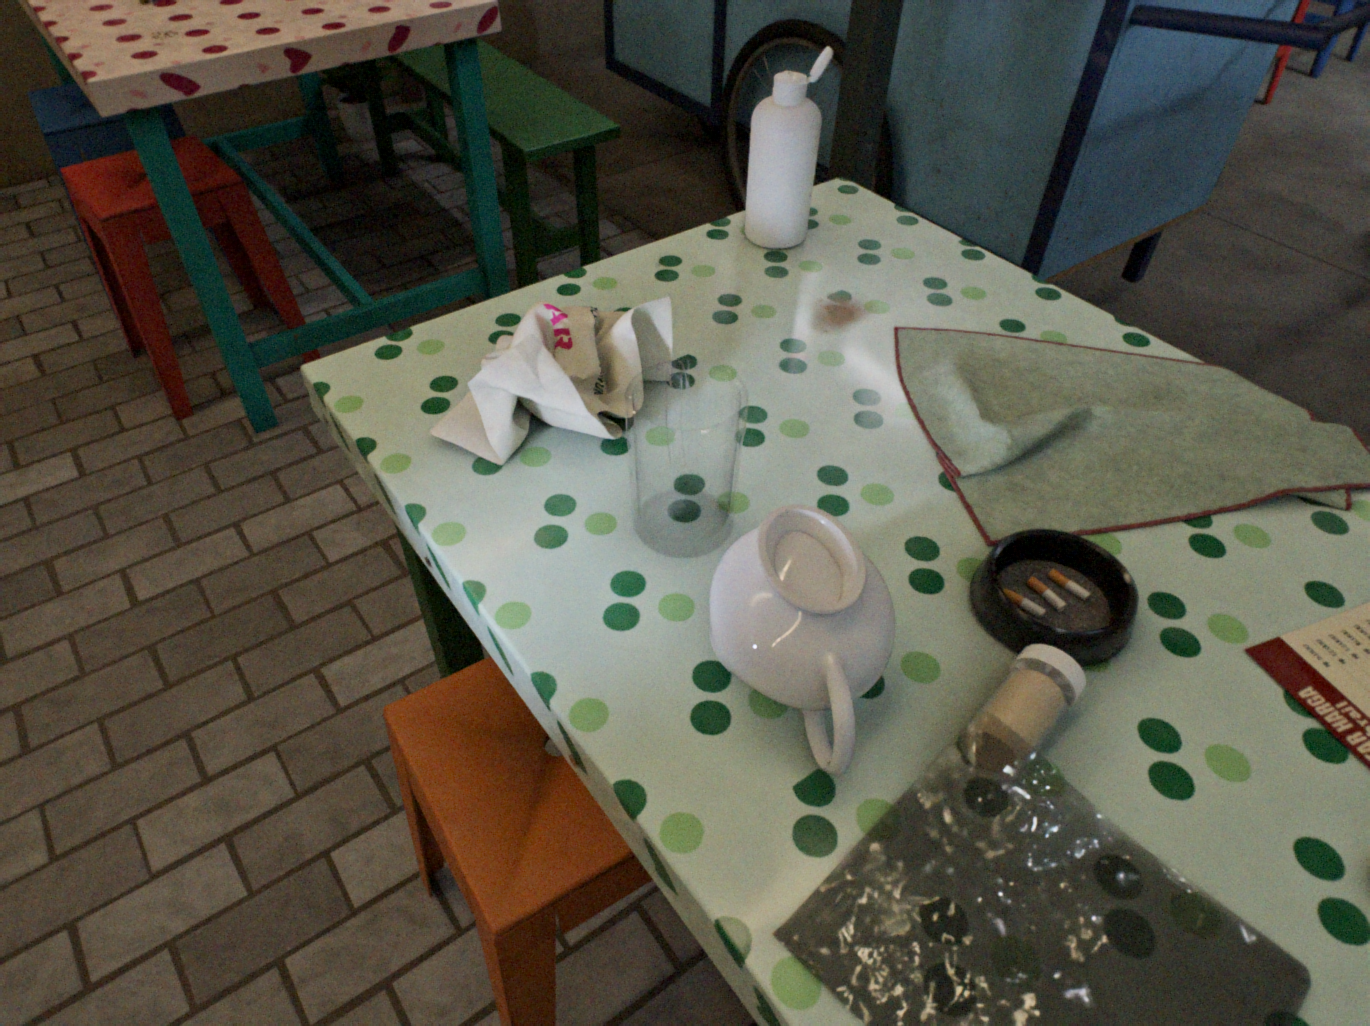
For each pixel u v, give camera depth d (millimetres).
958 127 1863
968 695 597
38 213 2634
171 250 2482
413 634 1556
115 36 1510
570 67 3469
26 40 2576
